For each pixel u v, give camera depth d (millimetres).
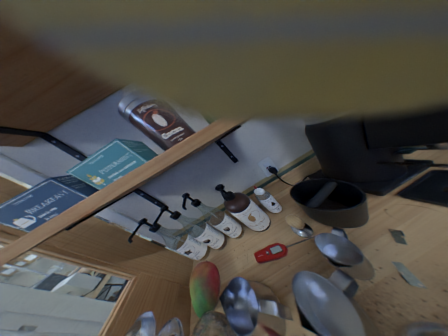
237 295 232
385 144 221
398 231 221
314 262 246
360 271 179
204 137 145
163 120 180
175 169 385
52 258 261
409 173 274
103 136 311
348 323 168
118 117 305
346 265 179
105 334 227
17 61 157
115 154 173
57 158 306
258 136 409
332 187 291
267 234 358
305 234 294
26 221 169
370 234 238
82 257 284
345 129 244
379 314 163
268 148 434
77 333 552
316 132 291
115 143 167
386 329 152
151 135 192
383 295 173
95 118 295
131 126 317
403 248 201
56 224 142
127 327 251
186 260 504
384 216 251
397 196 270
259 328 164
